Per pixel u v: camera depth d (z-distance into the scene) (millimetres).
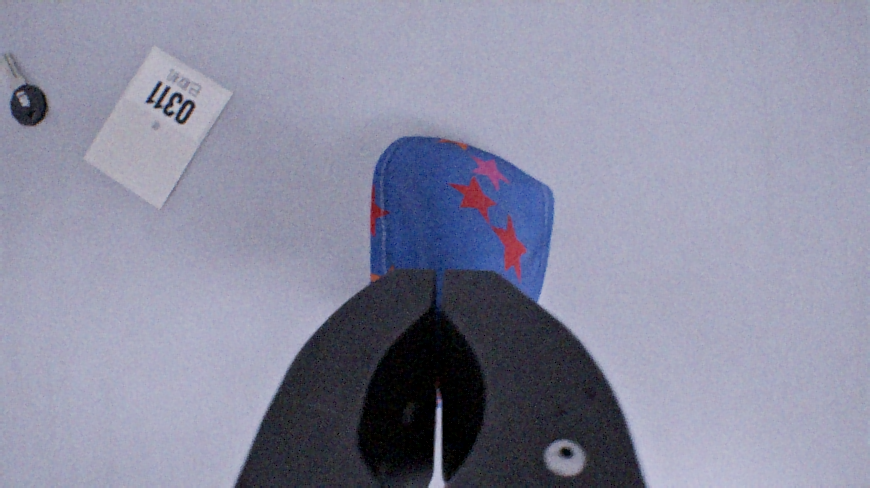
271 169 234
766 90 246
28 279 228
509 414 79
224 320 232
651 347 241
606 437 74
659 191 242
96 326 230
